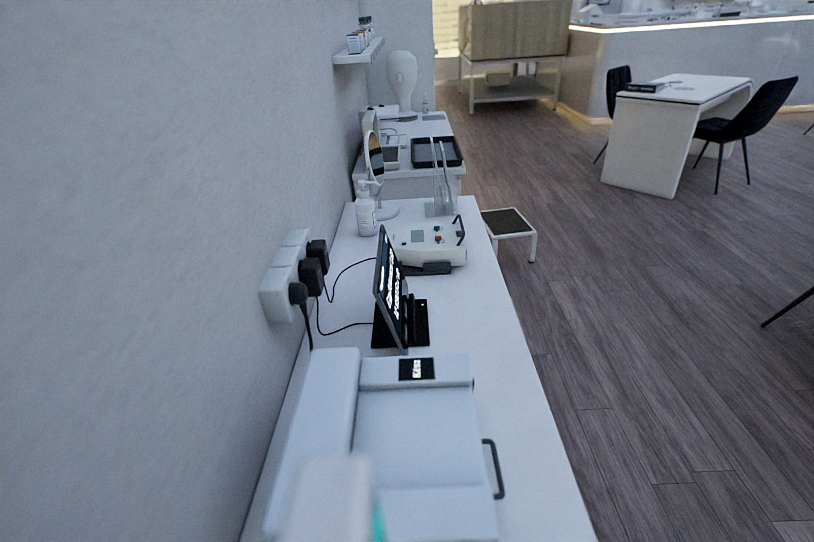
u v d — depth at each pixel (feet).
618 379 5.821
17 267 0.857
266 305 2.152
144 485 1.201
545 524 1.729
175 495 1.343
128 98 1.221
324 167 3.809
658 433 5.077
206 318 1.594
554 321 6.942
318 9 3.915
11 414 0.829
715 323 6.665
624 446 4.959
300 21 3.232
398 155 5.224
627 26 15.032
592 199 10.966
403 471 1.589
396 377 1.935
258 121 2.240
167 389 1.331
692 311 6.945
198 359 1.522
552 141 15.571
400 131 6.712
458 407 1.825
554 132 16.584
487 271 3.374
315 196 3.412
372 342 2.700
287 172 2.700
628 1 26.662
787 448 4.814
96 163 1.085
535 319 7.015
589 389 5.705
